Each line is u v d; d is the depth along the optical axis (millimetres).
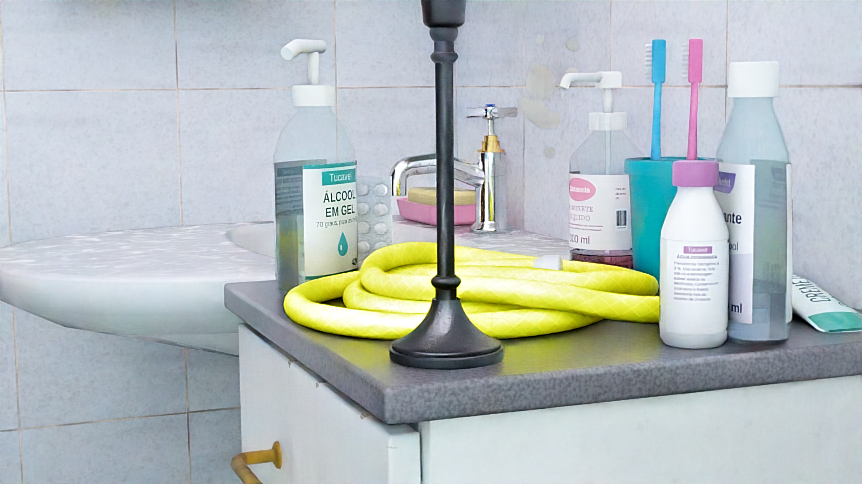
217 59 1605
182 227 1537
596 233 1140
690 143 1050
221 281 1145
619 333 867
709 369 792
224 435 1658
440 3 757
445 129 773
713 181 810
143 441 1622
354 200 1050
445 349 765
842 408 841
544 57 1419
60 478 1590
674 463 800
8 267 1213
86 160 1562
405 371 759
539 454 765
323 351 829
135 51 1569
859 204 950
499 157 1441
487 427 751
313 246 1014
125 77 1568
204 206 1618
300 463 927
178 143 1599
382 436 751
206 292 1144
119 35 1560
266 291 1056
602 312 855
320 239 1016
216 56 1604
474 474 752
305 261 1014
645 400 787
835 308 895
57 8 1531
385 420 722
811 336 851
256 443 1054
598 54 1306
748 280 816
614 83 1146
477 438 750
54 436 1582
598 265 1063
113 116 1567
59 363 1575
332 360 810
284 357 959
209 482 1658
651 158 1065
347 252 1042
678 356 793
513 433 758
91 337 1586
